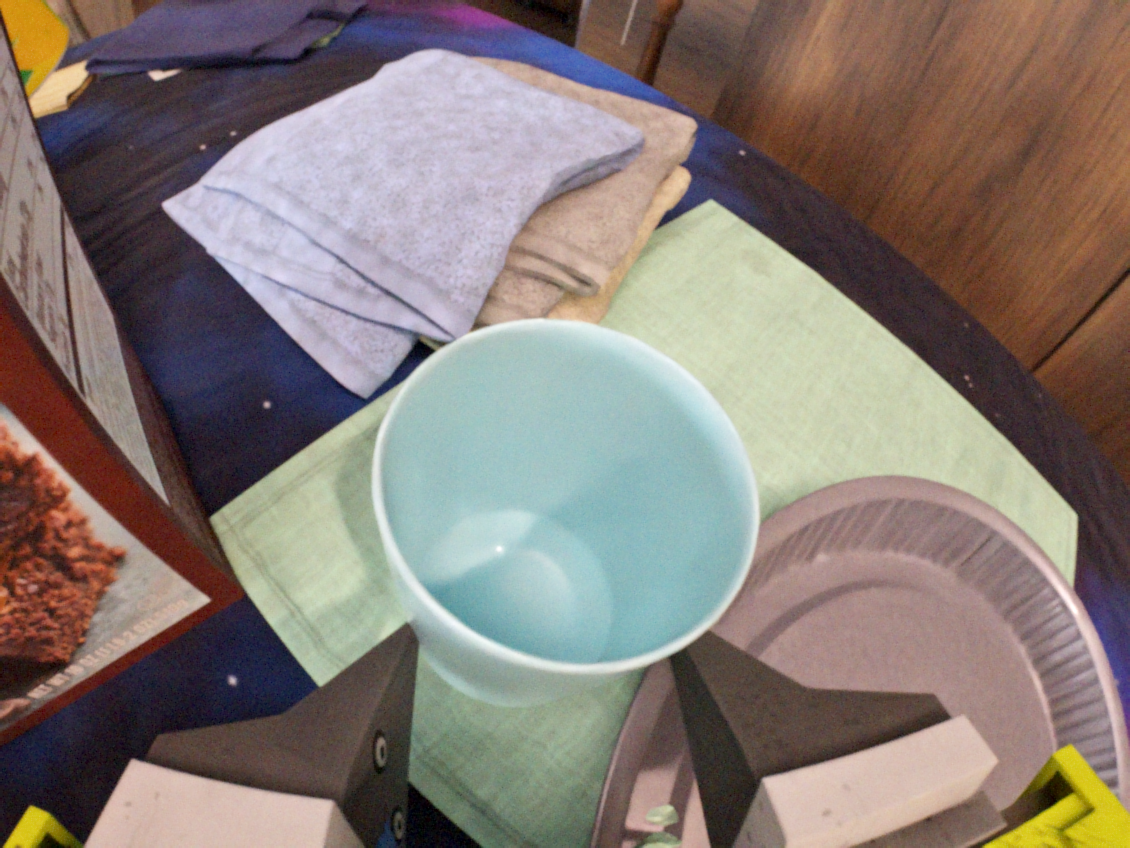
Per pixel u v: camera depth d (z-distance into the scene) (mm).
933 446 275
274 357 212
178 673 133
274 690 141
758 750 69
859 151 592
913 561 224
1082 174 400
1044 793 56
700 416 114
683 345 270
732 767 73
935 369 322
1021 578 205
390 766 83
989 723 174
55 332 70
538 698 109
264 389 203
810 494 186
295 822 52
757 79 627
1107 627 228
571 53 507
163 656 135
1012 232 502
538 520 184
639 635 130
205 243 231
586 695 165
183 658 137
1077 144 387
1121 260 407
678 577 124
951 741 60
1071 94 362
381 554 177
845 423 267
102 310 123
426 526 151
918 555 224
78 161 261
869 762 60
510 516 183
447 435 126
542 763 149
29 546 72
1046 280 495
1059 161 414
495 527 183
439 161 214
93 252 220
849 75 542
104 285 210
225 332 213
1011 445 298
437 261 196
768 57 597
